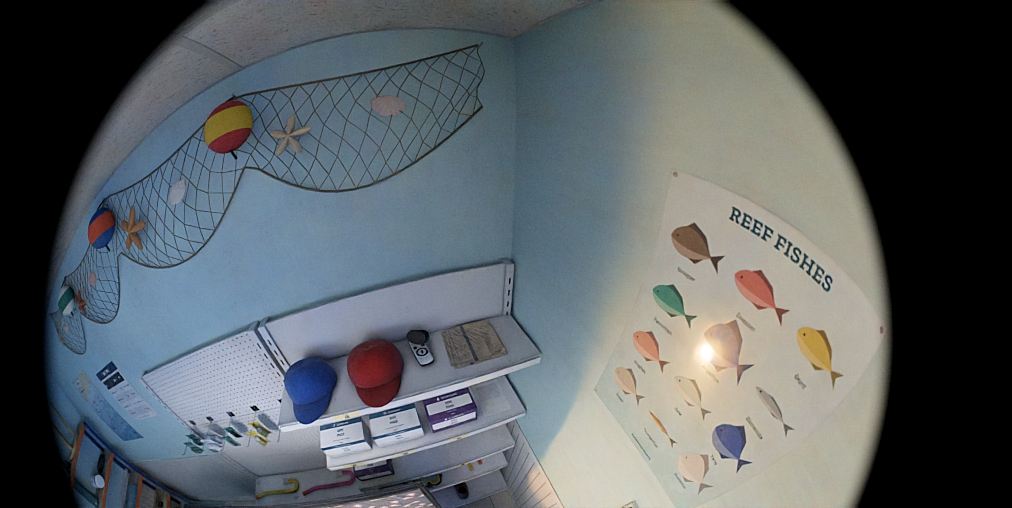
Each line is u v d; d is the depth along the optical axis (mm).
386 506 839
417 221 687
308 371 637
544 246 671
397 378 739
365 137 470
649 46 117
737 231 175
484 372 762
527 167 605
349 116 413
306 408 632
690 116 154
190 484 1031
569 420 763
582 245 522
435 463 1220
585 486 713
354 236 644
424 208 668
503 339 874
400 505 878
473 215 734
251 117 258
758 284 164
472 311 920
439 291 816
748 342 196
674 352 346
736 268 195
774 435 140
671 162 233
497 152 613
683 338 321
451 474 1494
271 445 1000
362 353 676
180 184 238
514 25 267
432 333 908
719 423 252
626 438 505
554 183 531
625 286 435
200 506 456
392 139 500
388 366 700
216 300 538
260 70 198
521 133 558
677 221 271
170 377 514
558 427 844
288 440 1020
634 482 477
